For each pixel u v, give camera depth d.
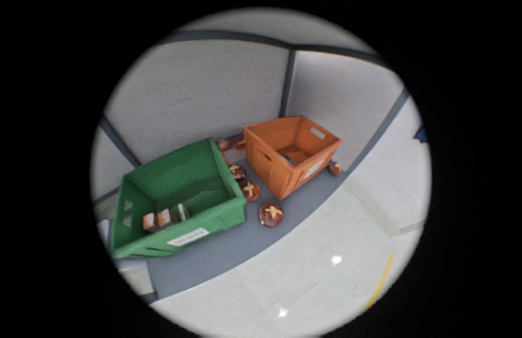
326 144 0.550
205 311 0.286
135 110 0.342
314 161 0.364
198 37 0.257
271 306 0.330
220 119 0.705
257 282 0.402
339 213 0.638
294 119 0.586
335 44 0.283
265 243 0.382
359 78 0.383
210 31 0.258
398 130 0.339
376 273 0.371
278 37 0.367
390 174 0.452
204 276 0.285
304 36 0.296
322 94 0.631
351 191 0.748
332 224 0.593
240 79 0.564
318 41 0.312
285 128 0.599
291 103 0.904
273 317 0.295
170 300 0.281
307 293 0.364
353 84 0.430
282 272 0.435
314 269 0.439
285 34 0.314
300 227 0.584
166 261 0.289
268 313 0.308
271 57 0.525
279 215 0.401
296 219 0.446
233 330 0.245
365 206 0.665
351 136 0.605
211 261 0.323
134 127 0.387
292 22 0.196
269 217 0.391
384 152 0.450
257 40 0.375
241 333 0.239
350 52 0.278
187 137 0.651
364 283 0.351
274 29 0.273
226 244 0.369
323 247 0.510
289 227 0.424
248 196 0.449
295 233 0.563
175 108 0.480
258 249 0.367
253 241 0.384
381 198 0.541
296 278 0.415
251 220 0.435
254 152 0.471
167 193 0.437
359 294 0.319
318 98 0.673
